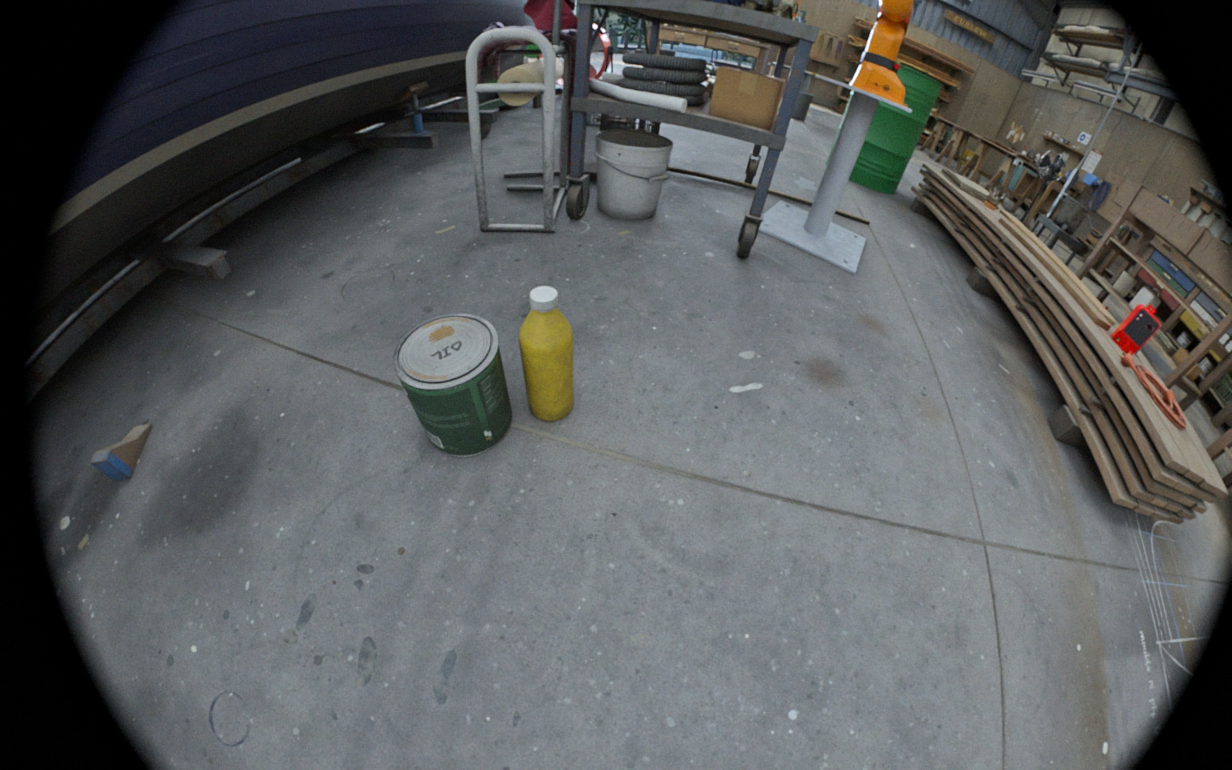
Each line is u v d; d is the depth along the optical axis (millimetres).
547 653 494
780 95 940
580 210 1288
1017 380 1101
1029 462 846
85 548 345
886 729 440
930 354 1090
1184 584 570
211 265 733
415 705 410
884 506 714
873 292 1279
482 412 619
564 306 985
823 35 5637
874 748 421
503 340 882
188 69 363
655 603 562
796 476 741
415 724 393
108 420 534
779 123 905
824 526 675
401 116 1877
